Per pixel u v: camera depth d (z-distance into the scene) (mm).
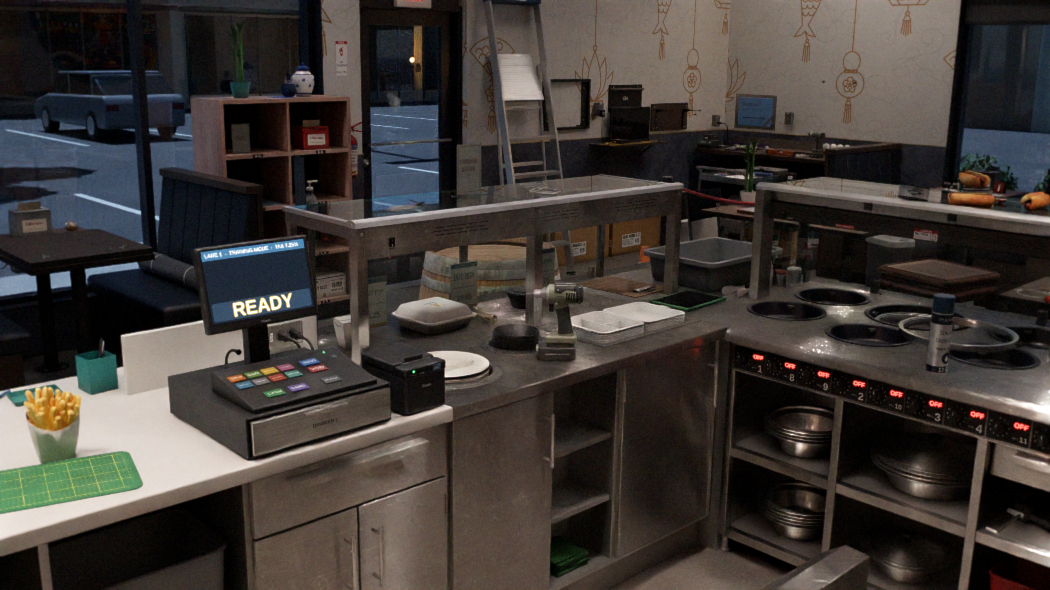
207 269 2495
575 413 3383
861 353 3253
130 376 2759
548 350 3131
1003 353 3337
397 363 2645
